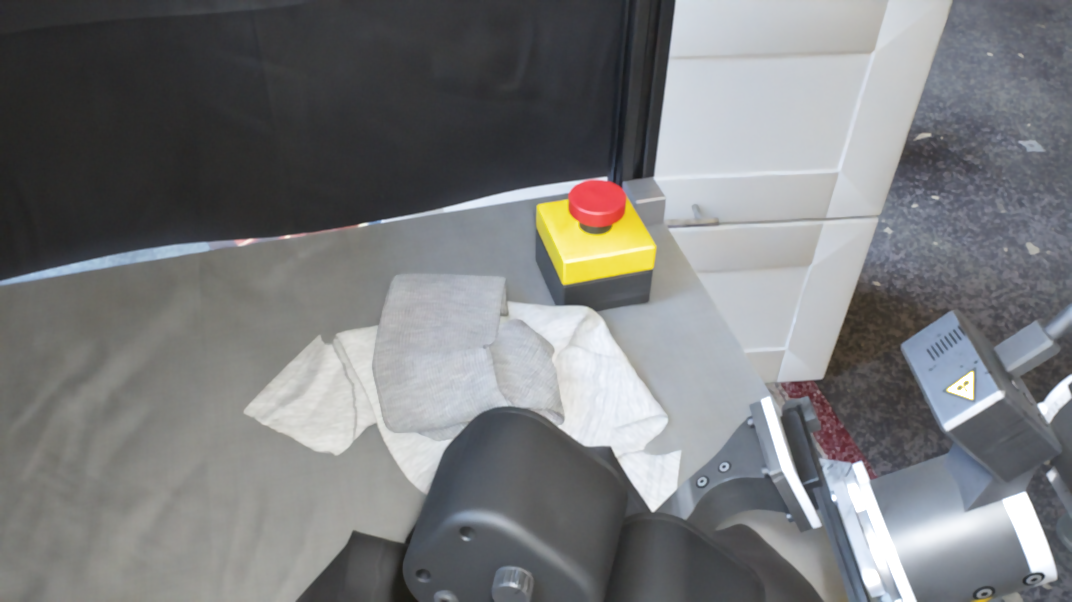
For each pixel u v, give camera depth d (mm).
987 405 286
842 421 1652
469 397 566
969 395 290
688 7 1169
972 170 2224
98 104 634
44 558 525
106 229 701
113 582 516
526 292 694
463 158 742
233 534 540
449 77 690
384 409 589
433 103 699
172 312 673
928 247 2009
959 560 332
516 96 724
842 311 1591
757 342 1634
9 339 651
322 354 630
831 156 1364
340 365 621
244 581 518
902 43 1235
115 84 627
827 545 541
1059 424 349
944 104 2442
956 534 333
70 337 653
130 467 573
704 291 698
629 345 656
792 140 1337
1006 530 328
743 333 1614
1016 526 327
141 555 528
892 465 1583
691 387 628
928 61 1258
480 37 678
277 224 728
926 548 336
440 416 573
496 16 672
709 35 1199
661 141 1316
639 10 653
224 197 704
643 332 666
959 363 300
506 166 765
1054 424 352
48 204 671
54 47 599
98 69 618
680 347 655
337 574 520
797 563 532
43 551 529
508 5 670
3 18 577
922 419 1658
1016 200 2139
